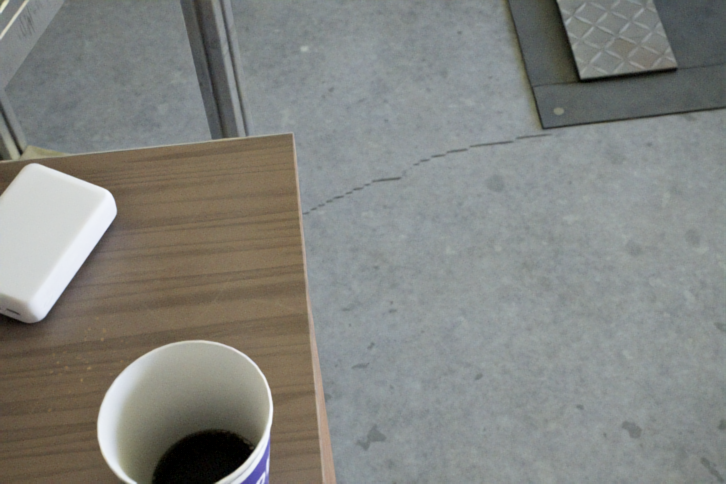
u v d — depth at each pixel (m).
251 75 1.818
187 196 0.682
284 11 1.907
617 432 1.402
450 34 1.854
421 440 1.407
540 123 1.724
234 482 0.476
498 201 1.635
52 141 1.748
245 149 0.703
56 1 0.881
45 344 0.622
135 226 0.670
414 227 1.613
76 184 0.657
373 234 1.609
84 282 0.646
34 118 1.779
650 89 1.749
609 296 1.525
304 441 0.578
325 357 1.487
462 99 1.763
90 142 1.743
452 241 1.594
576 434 1.403
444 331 1.503
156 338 0.621
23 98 1.807
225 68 1.248
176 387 0.527
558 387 1.444
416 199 1.644
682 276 1.539
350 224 1.622
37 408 0.598
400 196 1.649
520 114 1.737
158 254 0.656
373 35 1.861
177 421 0.543
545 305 1.521
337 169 1.687
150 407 0.524
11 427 0.592
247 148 0.704
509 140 1.706
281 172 0.690
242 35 1.876
